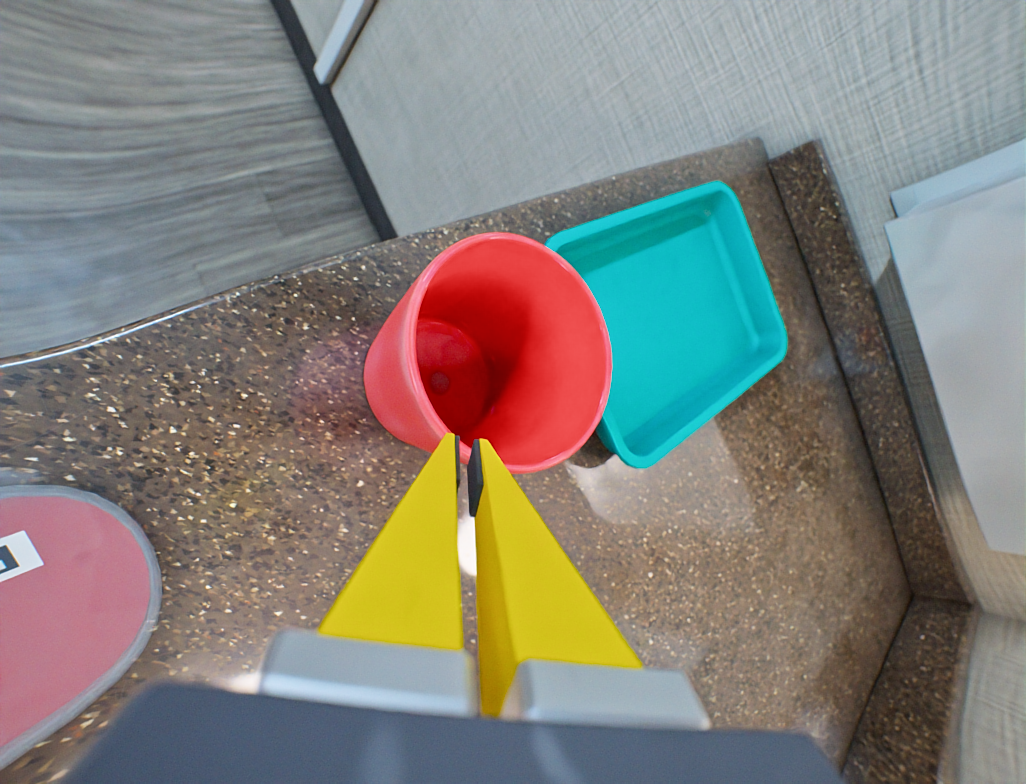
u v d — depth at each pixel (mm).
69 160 943
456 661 77
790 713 473
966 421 457
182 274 1023
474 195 971
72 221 929
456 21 827
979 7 446
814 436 556
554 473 353
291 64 1202
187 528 231
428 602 93
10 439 202
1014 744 517
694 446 441
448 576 102
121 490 218
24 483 202
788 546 501
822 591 529
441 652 77
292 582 254
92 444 214
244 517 245
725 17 557
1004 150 455
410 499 128
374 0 934
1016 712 536
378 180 1178
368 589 93
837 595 546
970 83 457
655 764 60
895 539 648
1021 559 578
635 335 415
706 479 444
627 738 63
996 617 617
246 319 258
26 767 200
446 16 837
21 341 872
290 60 1202
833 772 65
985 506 475
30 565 189
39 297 891
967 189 457
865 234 553
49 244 908
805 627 503
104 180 963
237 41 1136
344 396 280
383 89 1031
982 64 451
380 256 303
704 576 426
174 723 51
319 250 1191
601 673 81
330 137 1239
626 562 380
